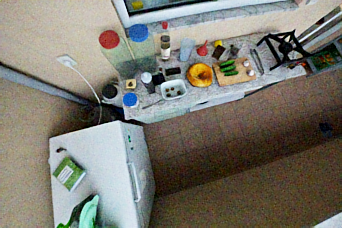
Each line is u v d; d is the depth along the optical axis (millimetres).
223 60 840
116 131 736
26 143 654
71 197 651
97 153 706
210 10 671
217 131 1566
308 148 1439
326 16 1511
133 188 724
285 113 1619
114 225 619
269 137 1544
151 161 1485
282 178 1042
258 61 838
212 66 823
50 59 653
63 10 444
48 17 450
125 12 565
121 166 689
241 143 1529
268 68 825
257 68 825
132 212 634
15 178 561
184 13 652
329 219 511
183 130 1572
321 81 1736
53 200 646
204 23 671
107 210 636
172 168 1464
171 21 663
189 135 1556
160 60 841
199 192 1211
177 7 616
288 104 1649
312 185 843
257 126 1579
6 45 497
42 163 715
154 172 1455
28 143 665
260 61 820
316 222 519
